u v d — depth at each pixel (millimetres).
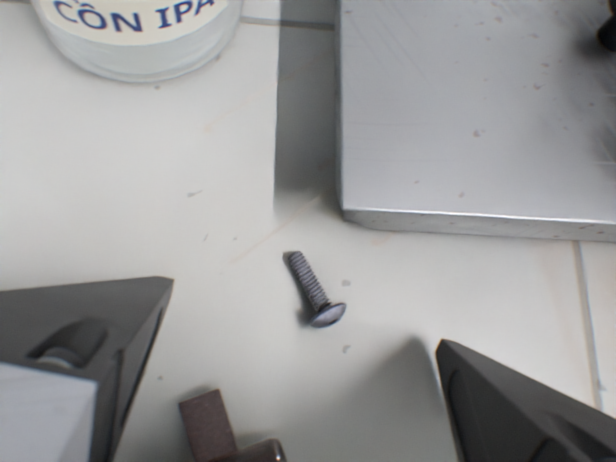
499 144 132
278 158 156
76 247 141
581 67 142
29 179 145
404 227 144
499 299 151
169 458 129
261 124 159
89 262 141
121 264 141
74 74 156
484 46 140
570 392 146
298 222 151
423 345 145
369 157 127
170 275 142
